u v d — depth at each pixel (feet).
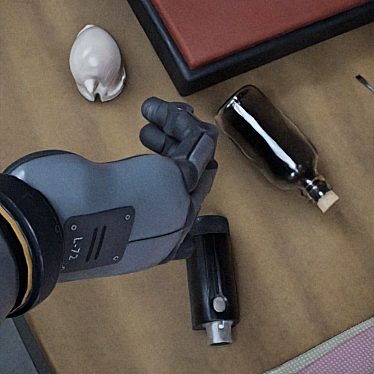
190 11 2.056
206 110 2.126
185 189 1.464
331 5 2.125
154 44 2.135
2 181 1.233
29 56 2.106
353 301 2.012
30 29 2.132
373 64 2.246
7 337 4.766
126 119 2.086
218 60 2.066
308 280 2.014
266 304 1.979
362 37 2.270
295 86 2.186
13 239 1.202
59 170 1.304
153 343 1.909
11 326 4.791
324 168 2.119
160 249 1.492
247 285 1.988
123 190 1.374
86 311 1.912
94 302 1.922
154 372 1.887
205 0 2.073
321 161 2.125
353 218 2.085
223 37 2.045
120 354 1.890
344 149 2.146
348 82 2.215
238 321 1.883
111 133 2.068
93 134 2.060
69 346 1.879
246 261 2.007
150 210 1.417
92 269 1.417
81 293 1.924
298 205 2.075
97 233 1.359
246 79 2.172
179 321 1.935
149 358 1.896
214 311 1.855
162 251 1.502
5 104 2.053
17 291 1.196
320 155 2.130
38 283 1.230
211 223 1.920
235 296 1.894
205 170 1.636
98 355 1.882
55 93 2.082
